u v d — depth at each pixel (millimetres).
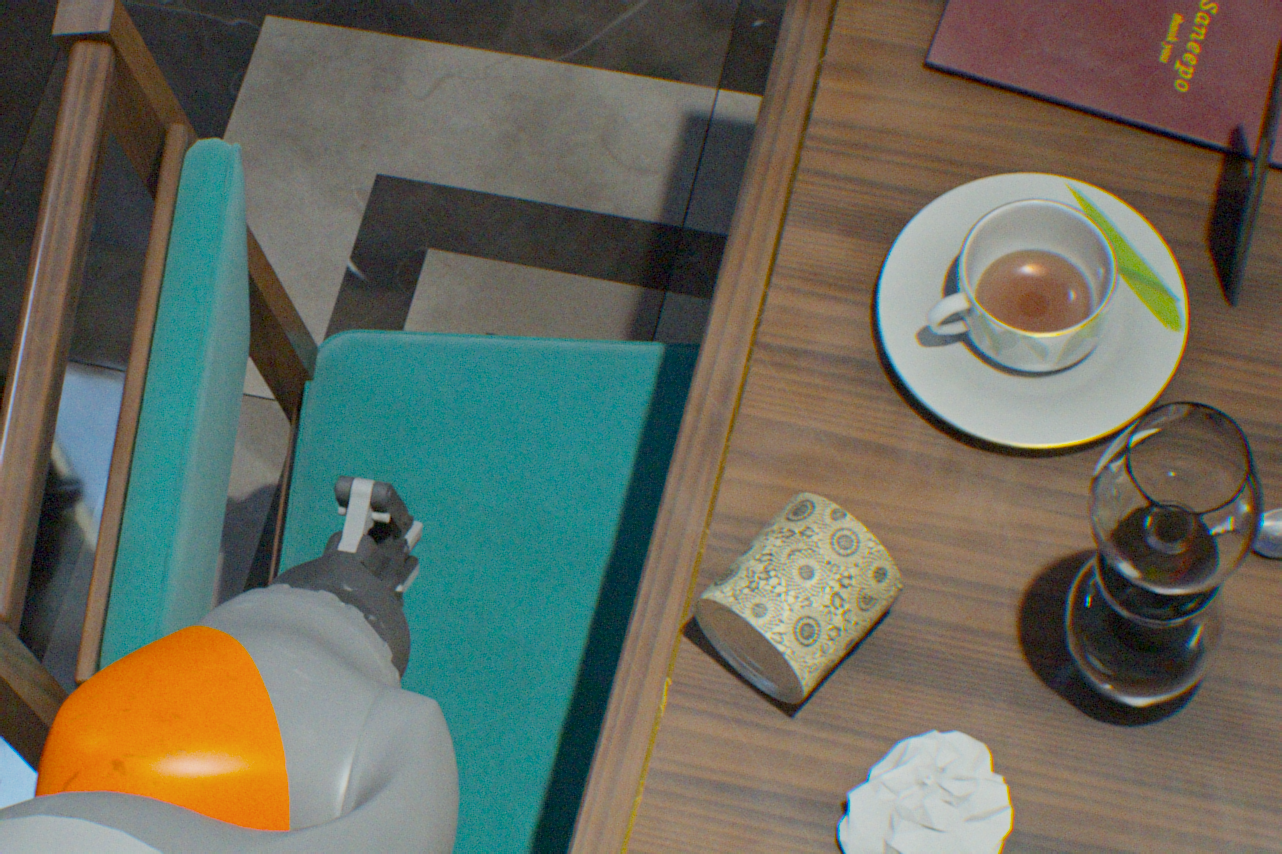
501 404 1997
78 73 1681
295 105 2704
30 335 1609
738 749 1576
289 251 2636
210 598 1802
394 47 2716
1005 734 1555
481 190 2634
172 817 1064
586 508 1950
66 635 2503
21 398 1593
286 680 1189
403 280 2605
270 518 2522
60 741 1176
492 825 1865
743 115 2627
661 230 2588
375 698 1200
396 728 1185
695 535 1634
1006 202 1679
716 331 1688
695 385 1675
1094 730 1548
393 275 2609
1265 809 1513
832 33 1765
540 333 2561
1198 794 1523
